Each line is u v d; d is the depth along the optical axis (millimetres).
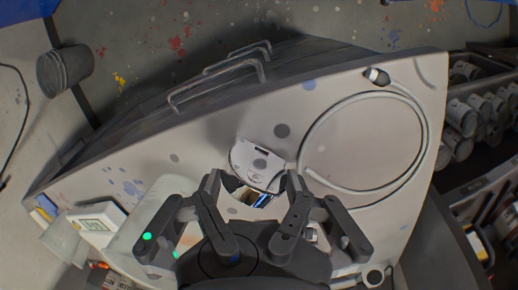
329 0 811
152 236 92
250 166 164
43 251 519
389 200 247
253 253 92
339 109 170
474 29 727
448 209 249
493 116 461
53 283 486
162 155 211
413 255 371
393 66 148
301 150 195
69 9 710
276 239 92
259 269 83
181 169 222
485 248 194
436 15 753
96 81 1040
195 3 828
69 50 733
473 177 535
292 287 53
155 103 1032
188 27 899
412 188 235
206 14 865
